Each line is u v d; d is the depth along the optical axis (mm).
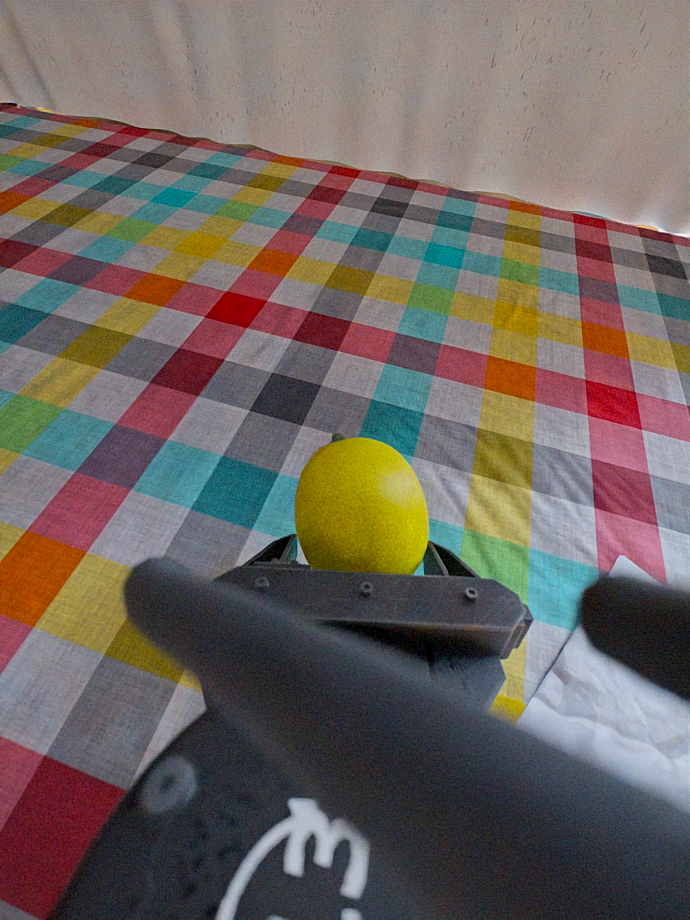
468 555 276
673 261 533
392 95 553
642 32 429
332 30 515
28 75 676
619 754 213
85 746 203
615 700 228
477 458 324
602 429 350
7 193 528
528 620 153
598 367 398
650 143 510
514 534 287
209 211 530
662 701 229
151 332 386
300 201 562
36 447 304
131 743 205
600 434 347
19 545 260
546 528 291
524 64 486
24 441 306
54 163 588
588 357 406
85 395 336
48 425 316
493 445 332
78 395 336
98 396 336
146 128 762
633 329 438
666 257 538
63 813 188
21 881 174
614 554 283
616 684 233
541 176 577
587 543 287
